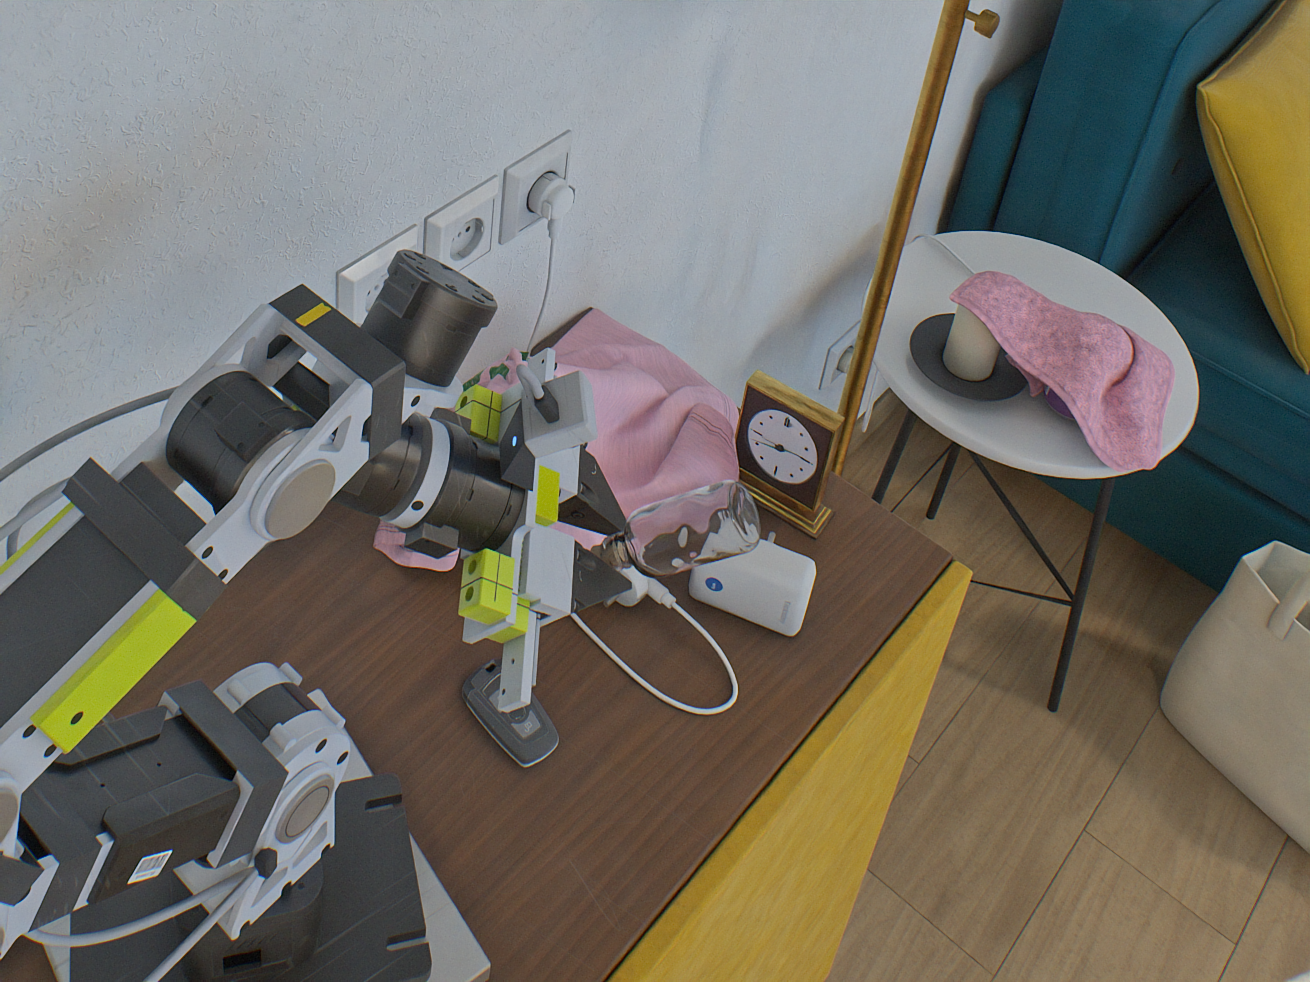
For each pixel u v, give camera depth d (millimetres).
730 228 1614
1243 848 1841
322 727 838
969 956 1708
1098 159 1959
